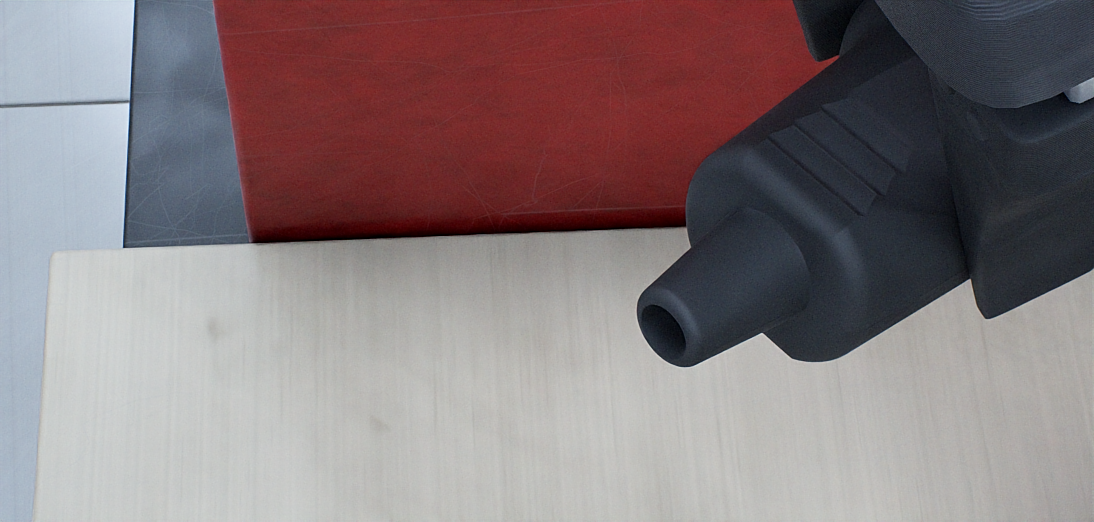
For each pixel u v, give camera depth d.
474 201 0.653
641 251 0.658
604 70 0.612
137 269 0.653
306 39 0.597
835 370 0.638
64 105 1.817
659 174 0.648
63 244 1.748
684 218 0.664
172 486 0.618
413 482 0.619
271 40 0.597
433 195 0.650
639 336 0.643
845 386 0.635
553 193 0.652
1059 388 0.635
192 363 0.638
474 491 0.618
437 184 0.647
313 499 0.616
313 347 0.641
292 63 0.604
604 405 0.632
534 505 0.616
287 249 0.657
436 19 0.593
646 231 0.661
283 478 0.620
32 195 1.771
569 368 0.638
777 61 0.613
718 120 0.631
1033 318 0.647
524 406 0.631
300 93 0.613
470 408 0.631
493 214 0.658
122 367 0.637
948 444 0.626
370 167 0.639
